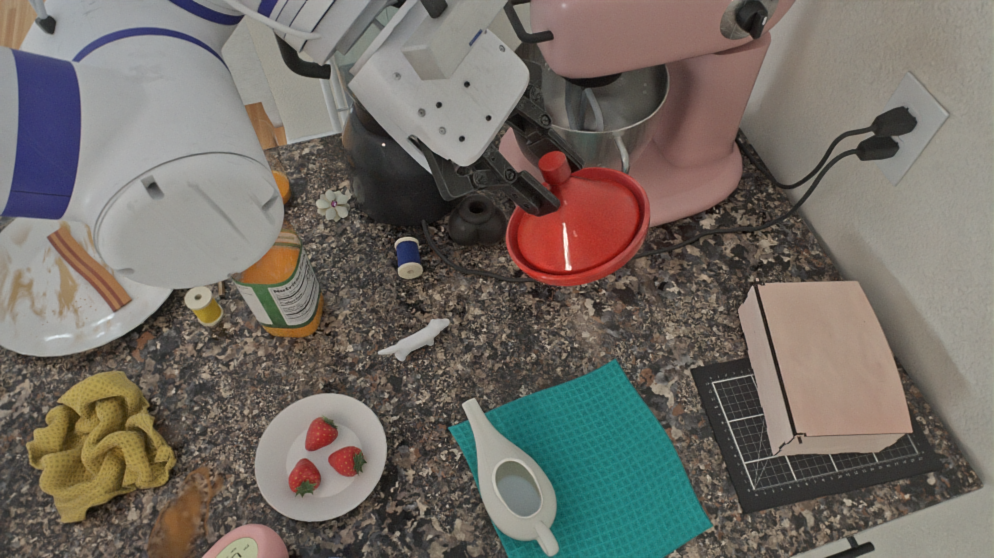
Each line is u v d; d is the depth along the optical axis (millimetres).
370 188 880
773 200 968
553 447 775
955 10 655
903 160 758
